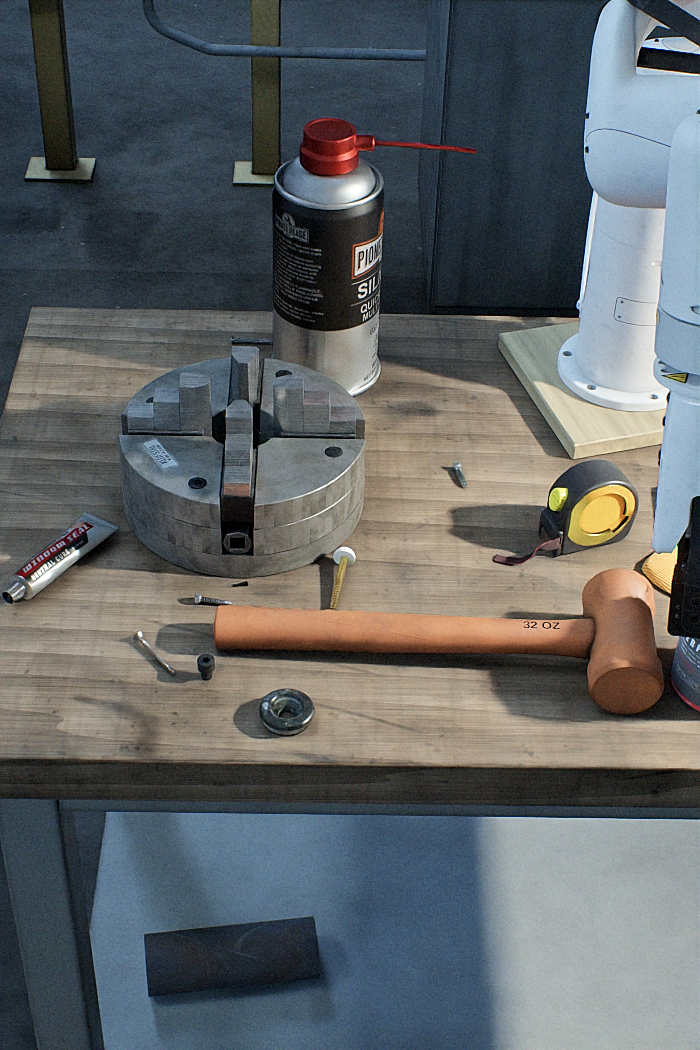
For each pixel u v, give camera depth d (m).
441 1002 1.672
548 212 2.790
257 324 1.538
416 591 1.254
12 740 1.124
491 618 1.187
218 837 1.829
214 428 1.305
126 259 3.152
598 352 1.411
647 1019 1.663
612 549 1.299
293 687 1.171
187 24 4.025
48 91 3.293
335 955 1.712
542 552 1.294
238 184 3.388
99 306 3.020
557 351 1.486
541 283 2.883
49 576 1.236
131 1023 1.643
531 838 1.840
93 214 3.284
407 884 1.786
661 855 1.827
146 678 1.174
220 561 1.249
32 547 1.281
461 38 2.584
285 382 1.258
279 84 3.286
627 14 0.906
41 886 1.269
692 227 0.836
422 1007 1.666
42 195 3.338
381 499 1.340
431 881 1.790
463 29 2.575
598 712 1.160
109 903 1.755
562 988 1.689
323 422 1.273
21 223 3.248
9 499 1.326
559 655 1.179
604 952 1.724
